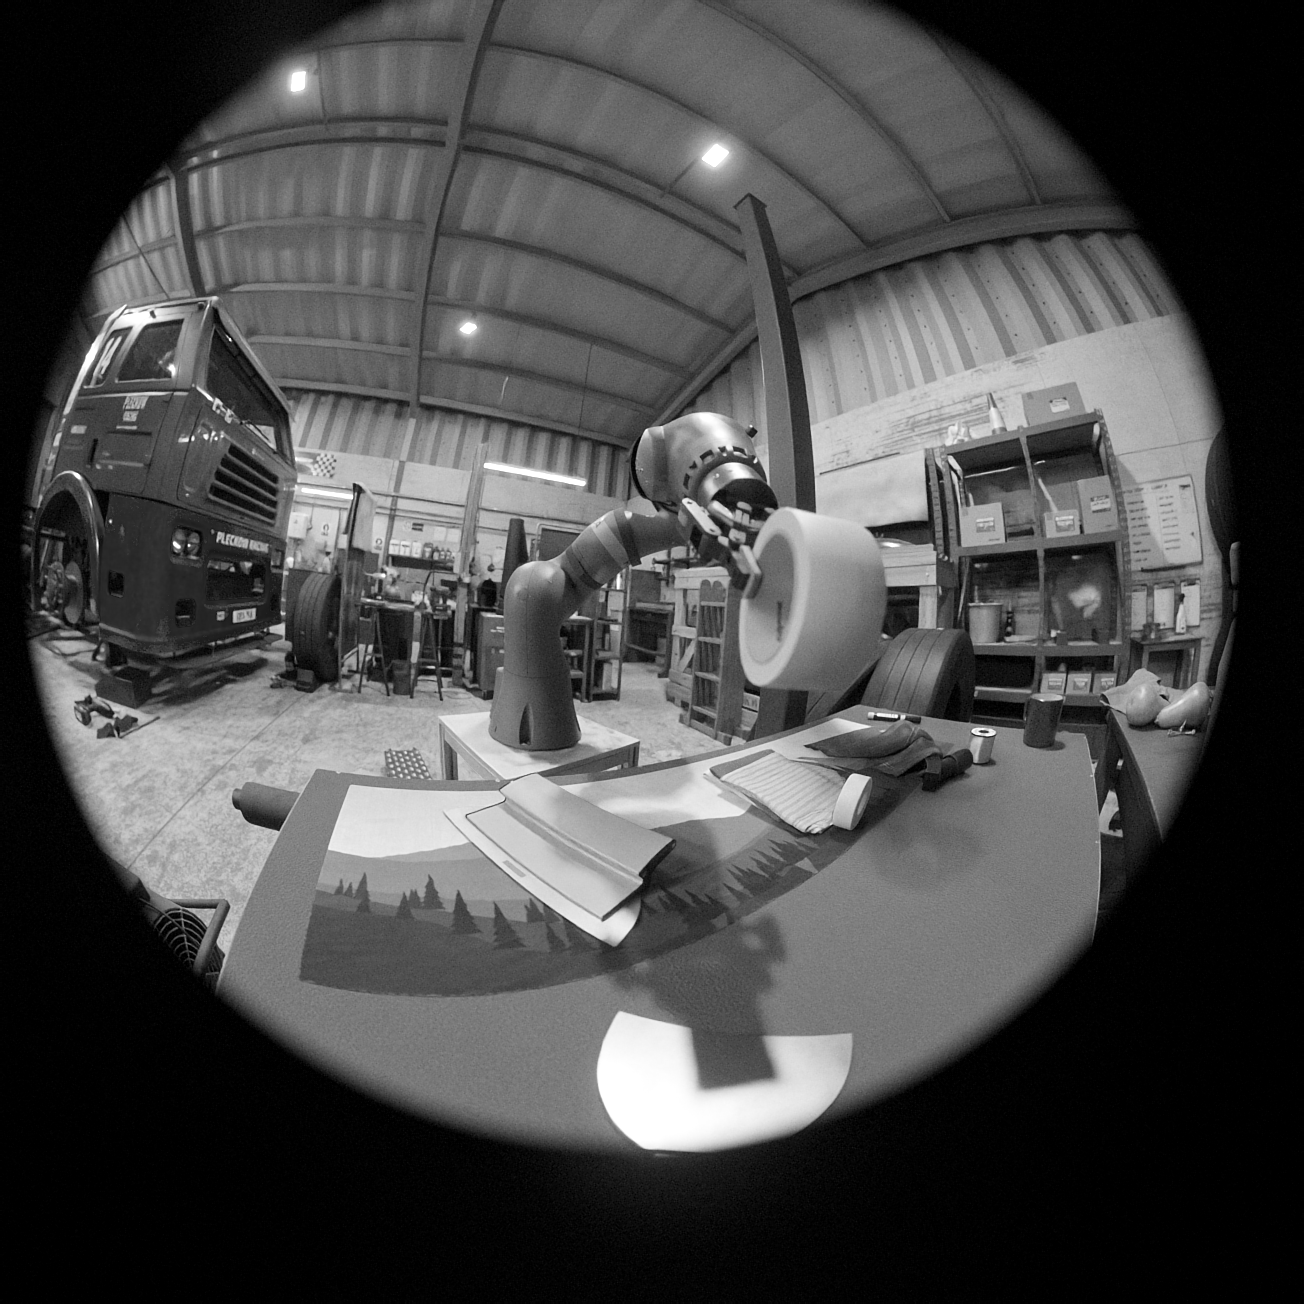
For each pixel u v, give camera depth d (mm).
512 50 846
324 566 3285
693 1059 57
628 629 6095
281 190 1525
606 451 7995
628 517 847
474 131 1830
